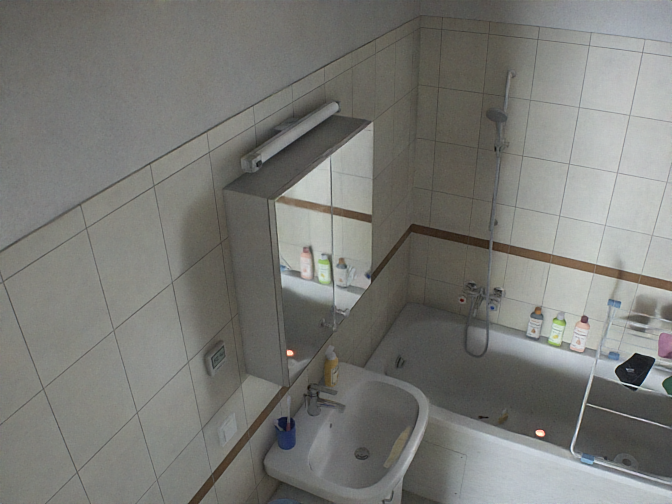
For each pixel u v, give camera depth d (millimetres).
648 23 2159
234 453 1932
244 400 1914
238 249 1626
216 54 1410
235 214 1568
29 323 1092
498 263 2965
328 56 1905
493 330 3098
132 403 1415
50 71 1016
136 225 1294
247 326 1766
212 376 1681
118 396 1364
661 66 2204
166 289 1437
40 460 1185
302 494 2286
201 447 1742
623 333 2830
